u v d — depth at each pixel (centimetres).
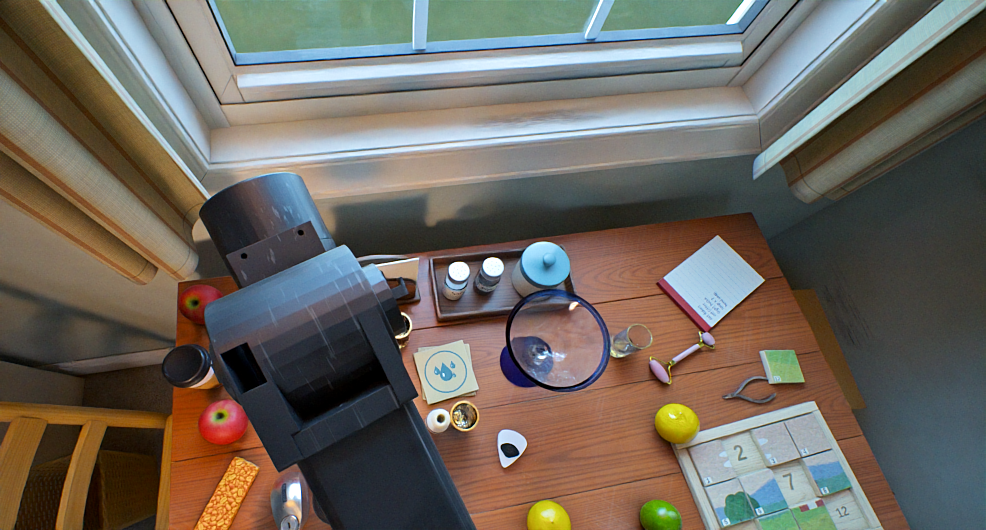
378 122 61.1
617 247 80.3
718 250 80.6
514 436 65.2
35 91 31.4
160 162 47.3
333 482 14.9
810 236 115.4
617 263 79.1
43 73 33.2
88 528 117.7
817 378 73.7
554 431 67.5
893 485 104.1
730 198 95.4
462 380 68.3
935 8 45.2
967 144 83.1
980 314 84.6
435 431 59.3
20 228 63.1
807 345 75.8
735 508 63.7
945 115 48.3
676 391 71.2
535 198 80.6
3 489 60.8
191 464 62.2
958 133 84.1
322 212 72.8
